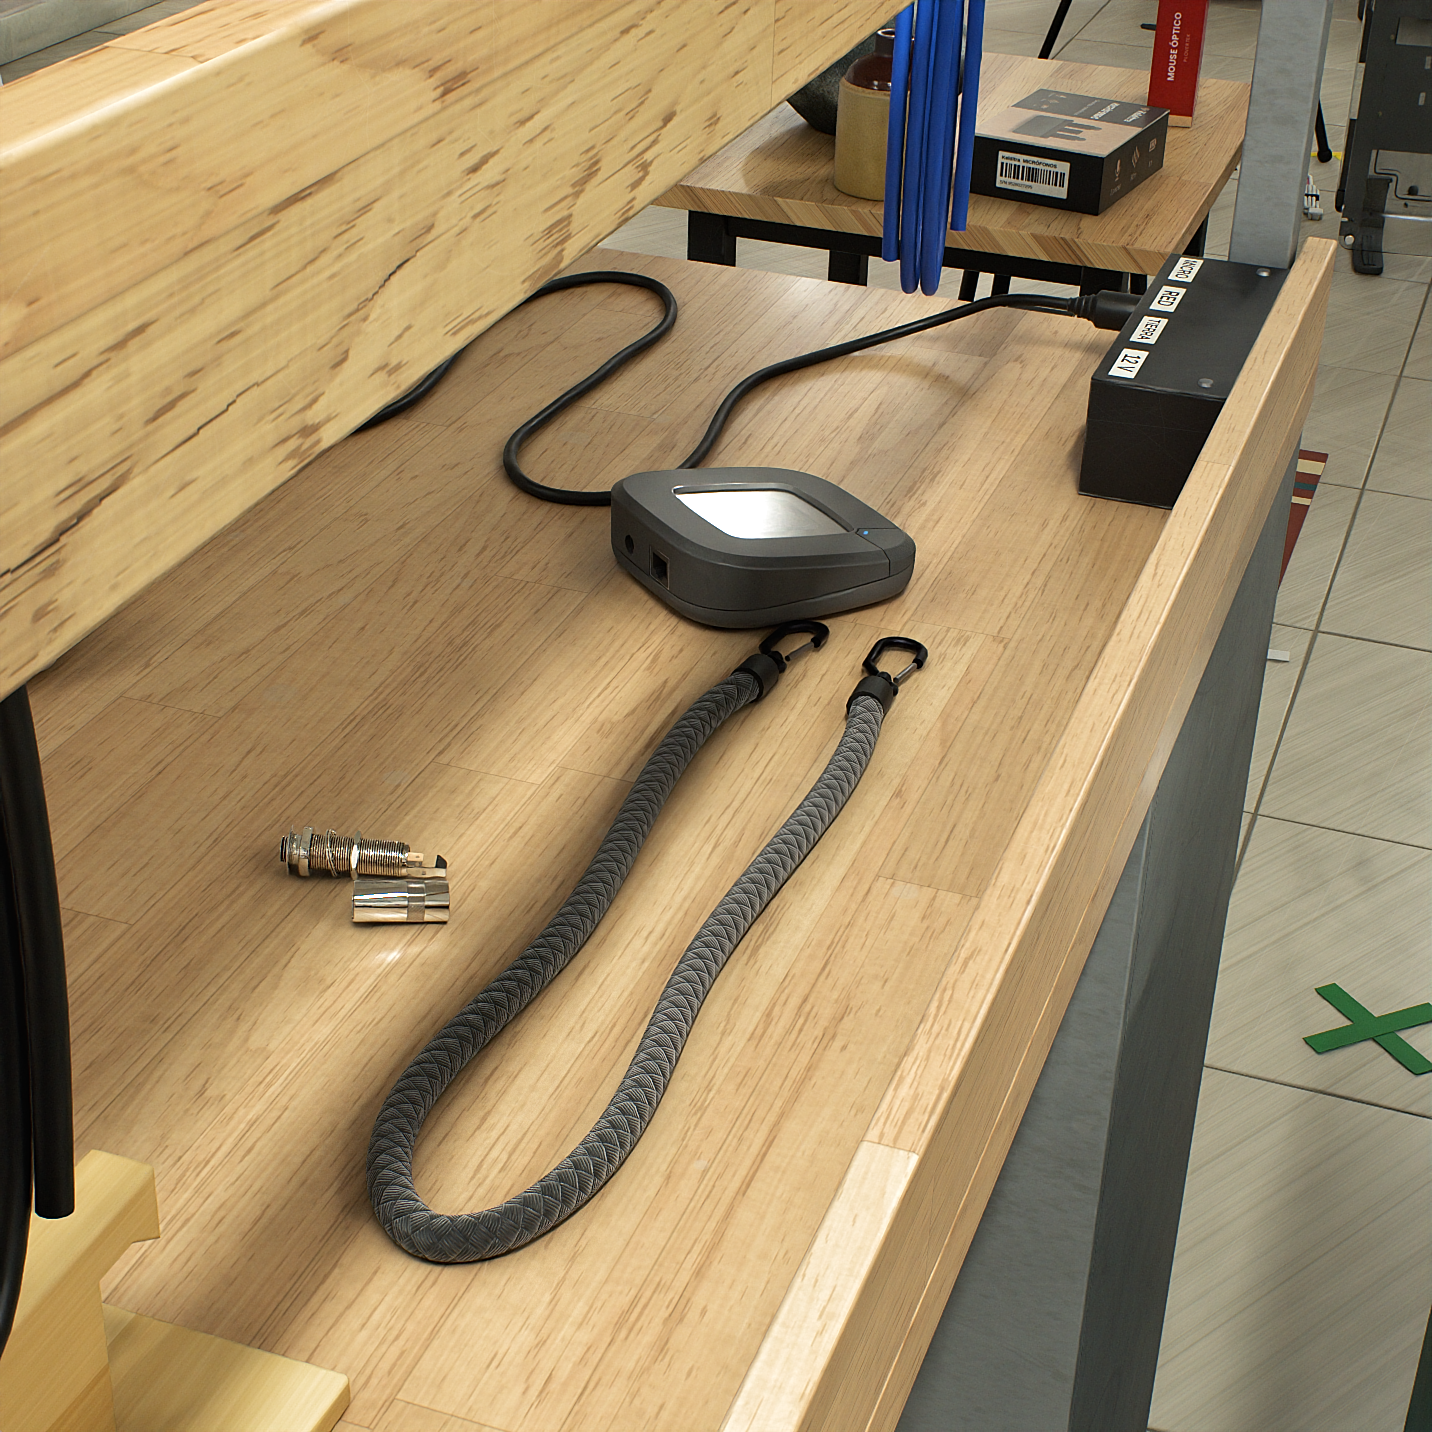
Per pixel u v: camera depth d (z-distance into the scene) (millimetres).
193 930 784
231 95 296
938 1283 667
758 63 481
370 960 773
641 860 829
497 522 1060
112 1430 575
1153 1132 1239
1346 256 4201
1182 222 2353
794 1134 705
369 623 974
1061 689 944
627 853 814
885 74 2335
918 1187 609
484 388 1194
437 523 1057
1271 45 1169
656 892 812
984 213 2359
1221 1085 2175
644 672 945
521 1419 605
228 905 797
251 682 929
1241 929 2392
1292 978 2322
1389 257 4203
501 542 1043
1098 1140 1035
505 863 824
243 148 301
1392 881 2477
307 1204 672
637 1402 611
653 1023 729
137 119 278
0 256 258
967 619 993
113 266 279
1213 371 1088
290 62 308
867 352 1253
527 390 1193
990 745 904
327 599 991
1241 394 1054
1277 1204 2037
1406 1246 1997
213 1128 699
